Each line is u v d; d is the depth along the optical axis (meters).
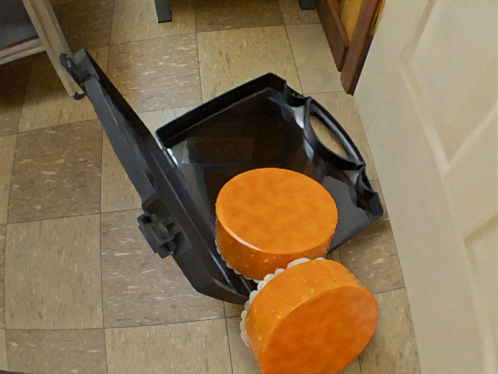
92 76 0.473
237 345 0.693
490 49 0.397
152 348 0.687
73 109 0.896
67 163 0.837
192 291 0.732
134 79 0.931
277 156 0.846
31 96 0.914
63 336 0.687
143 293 0.728
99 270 0.744
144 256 0.758
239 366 0.677
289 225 0.640
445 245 0.568
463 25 0.442
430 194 0.604
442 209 0.570
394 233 0.766
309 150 0.853
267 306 0.557
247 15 1.023
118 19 1.020
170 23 1.010
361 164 0.792
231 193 0.687
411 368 0.671
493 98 0.421
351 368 0.675
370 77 0.789
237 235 0.617
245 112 0.889
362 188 0.780
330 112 0.897
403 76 0.643
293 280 0.564
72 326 0.696
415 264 0.680
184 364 0.677
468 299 0.503
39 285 0.725
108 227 0.780
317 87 0.925
